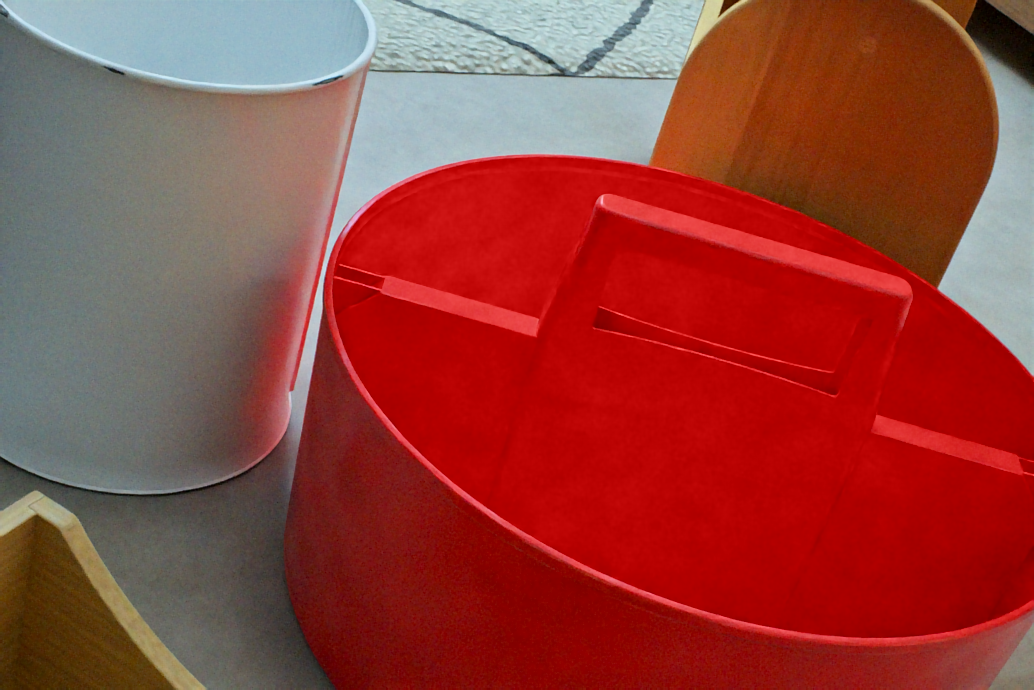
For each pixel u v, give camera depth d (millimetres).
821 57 876
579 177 889
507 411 767
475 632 646
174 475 802
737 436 760
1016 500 765
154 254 724
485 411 768
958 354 856
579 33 1405
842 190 910
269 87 692
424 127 1203
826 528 782
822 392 744
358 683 709
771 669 616
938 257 918
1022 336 1178
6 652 592
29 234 729
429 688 675
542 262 913
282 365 820
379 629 686
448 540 636
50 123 697
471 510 619
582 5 1458
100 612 568
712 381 749
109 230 716
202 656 725
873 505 773
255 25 842
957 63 861
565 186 889
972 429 848
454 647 656
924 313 871
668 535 791
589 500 786
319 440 712
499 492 789
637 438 765
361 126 1179
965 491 765
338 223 1059
